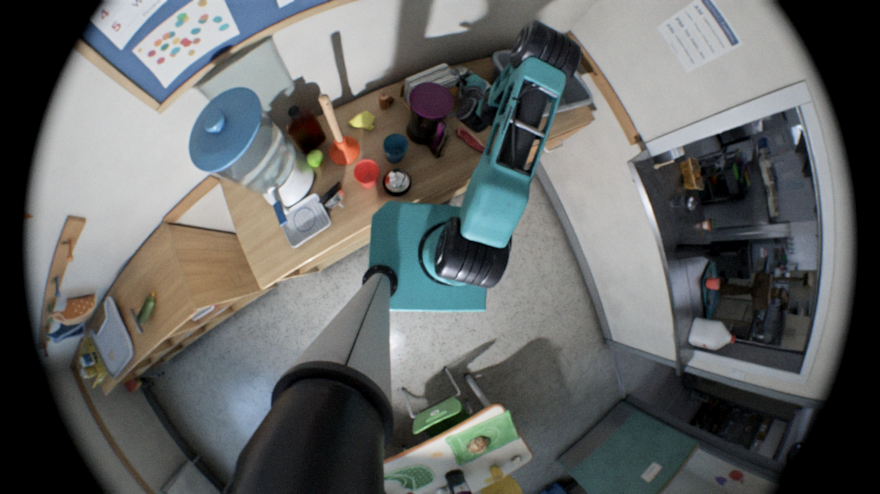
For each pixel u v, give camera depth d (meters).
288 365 1.347
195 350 1.183
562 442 1.730
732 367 0.619
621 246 1.289
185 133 0.385
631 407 1.693
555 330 1.714
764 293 1.229
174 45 0.170
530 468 1.662
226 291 0.833
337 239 0.731
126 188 0.311
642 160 0.815
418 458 0.999
